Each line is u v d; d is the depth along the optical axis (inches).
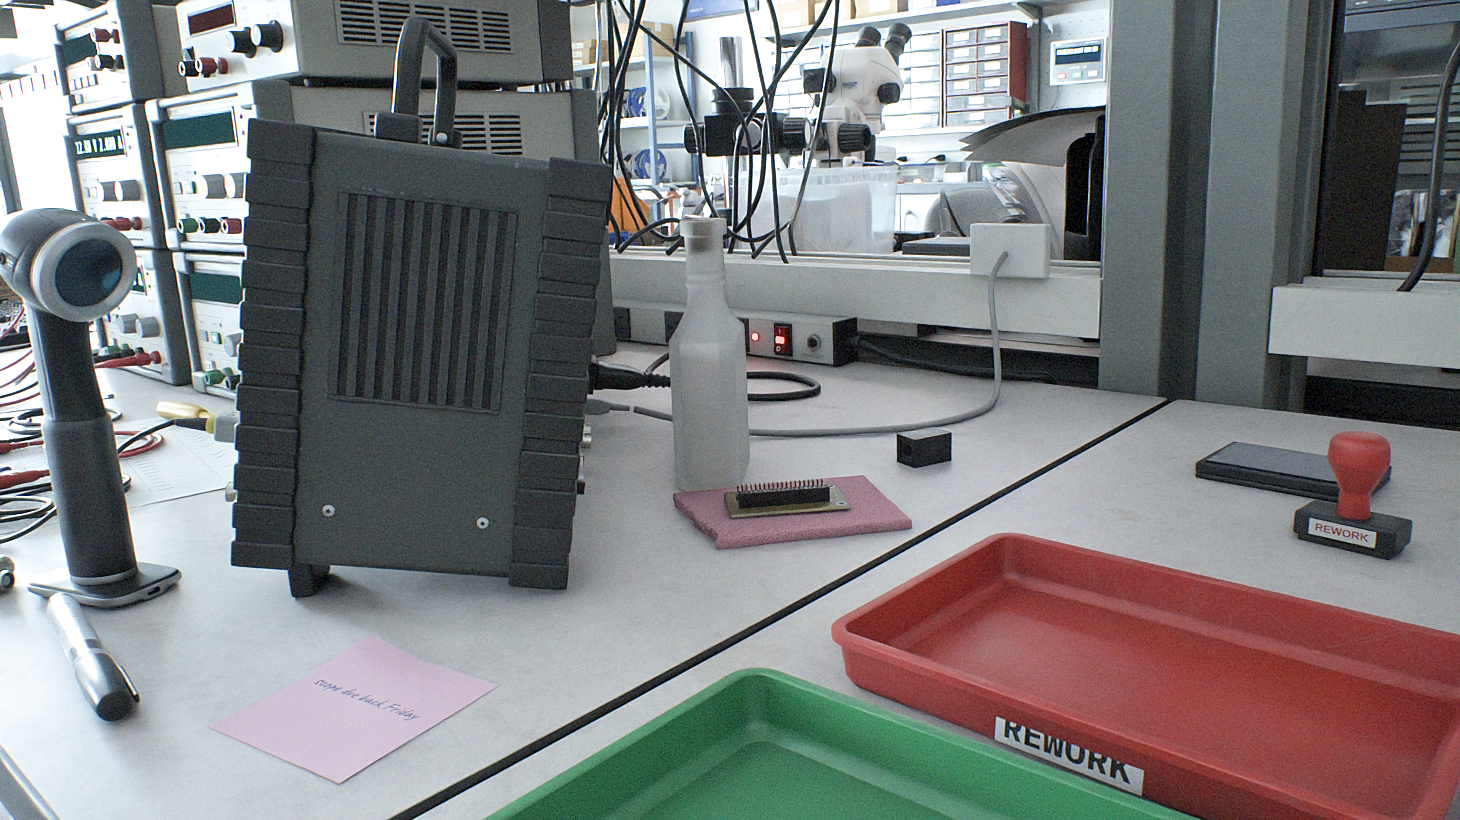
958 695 13.82
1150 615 16.86
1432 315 27.20
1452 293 27.89
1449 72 27.02
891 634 16.22
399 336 17.60
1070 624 16.78
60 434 18.94
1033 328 34.94
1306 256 32.39
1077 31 163.89
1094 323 33.48
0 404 37.85
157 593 19.69
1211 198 30.29
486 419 18.14
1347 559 19.15
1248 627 15.88
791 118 59.52
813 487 22.62
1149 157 31.24
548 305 17.69
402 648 17.17
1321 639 15.17
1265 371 30.33
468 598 19.12
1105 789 11.04
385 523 18.28
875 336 45.95
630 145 238.00
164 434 32.69
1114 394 32.87
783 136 59.35
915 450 25.88
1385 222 40.48
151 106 36.43
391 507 18.23
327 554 18.25
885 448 27.88
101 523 19.40
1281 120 28.67
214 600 19.44
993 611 17.40
